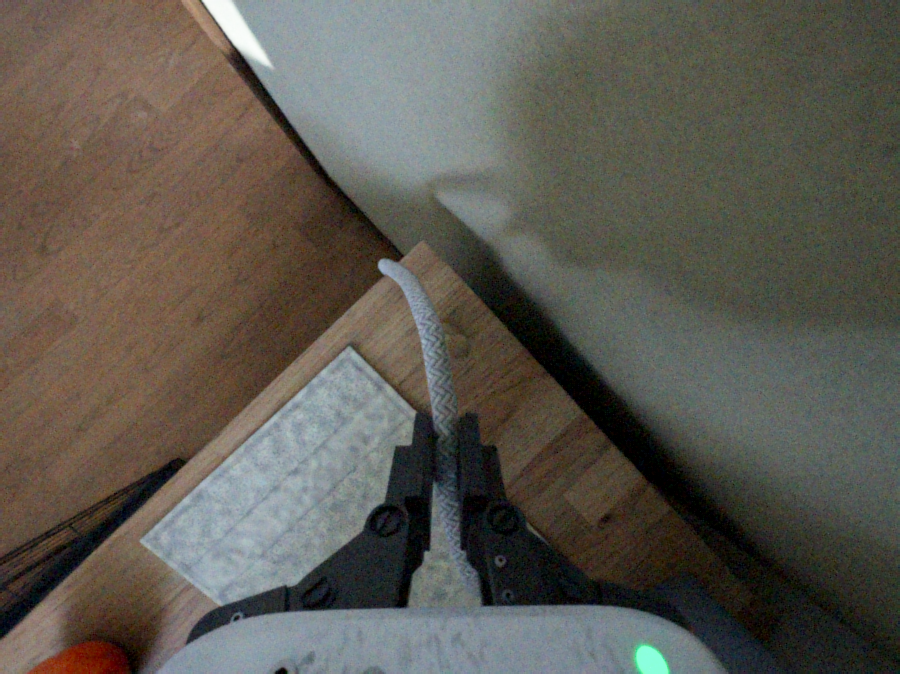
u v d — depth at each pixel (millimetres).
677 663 56
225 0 341
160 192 1005
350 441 251
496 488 109
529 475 271
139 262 1015
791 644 295
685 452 267
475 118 144
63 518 1053
